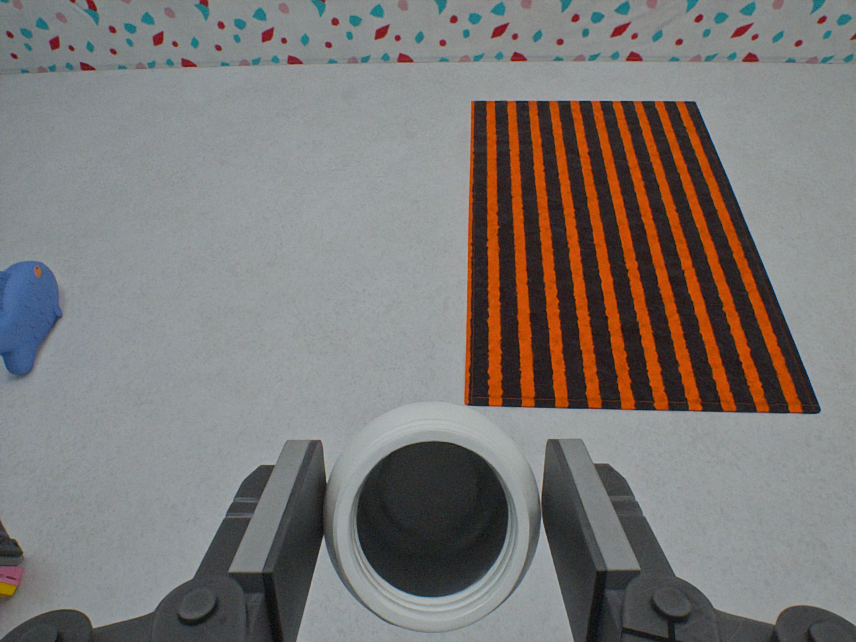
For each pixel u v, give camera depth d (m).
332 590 0.448
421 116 0.843
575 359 0.567
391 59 0.938
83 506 0.497
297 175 0.770
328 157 0.791
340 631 0.429
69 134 0.859
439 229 0.693
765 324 0.583
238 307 0.631
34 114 0.900
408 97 0.876
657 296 0.611
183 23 0.900
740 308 0.597
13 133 0.869
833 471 0.488
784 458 0.498
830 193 0.706
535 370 0.561
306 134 0.827
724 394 0.535
